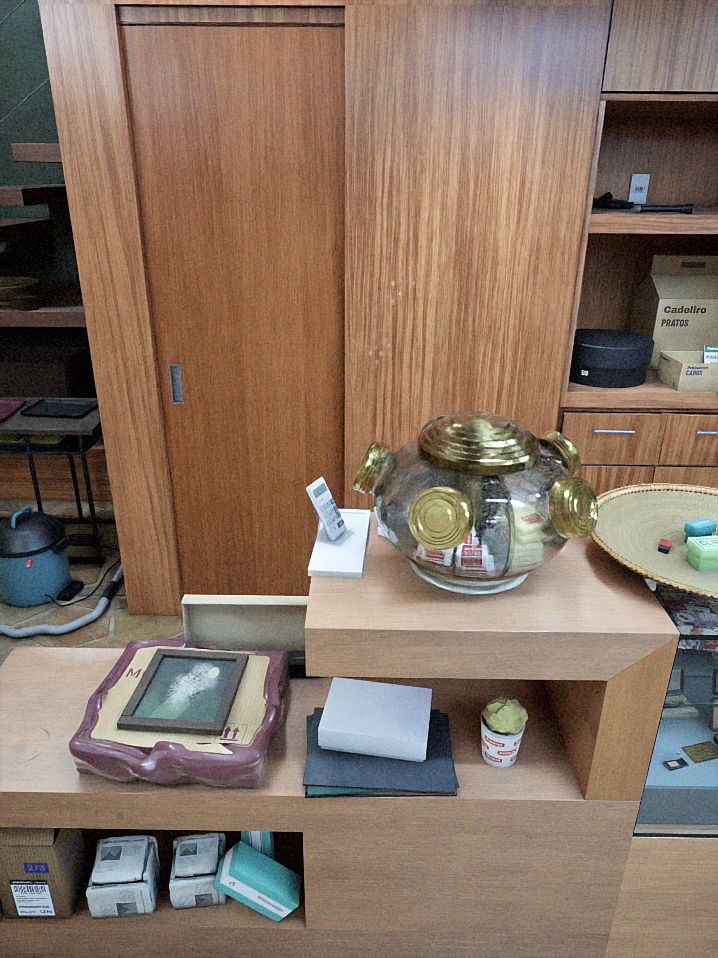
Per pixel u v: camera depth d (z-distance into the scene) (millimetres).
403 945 1541
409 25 2059
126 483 2681
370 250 2316
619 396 2562
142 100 2184
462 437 1236
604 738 1293
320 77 2152
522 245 2304
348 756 1432
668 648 1209
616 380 2591
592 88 2118
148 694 1477
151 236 2347
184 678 1519
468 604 1271
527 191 2237
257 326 2465
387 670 1236
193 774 1338
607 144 2862
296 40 2113
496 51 2082
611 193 2682
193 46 2123
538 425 2557
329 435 2628
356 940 1536
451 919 1504
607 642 1205
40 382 3719
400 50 2084
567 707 1474
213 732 1377
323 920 1511
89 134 2194
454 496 1133
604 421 2600
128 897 1515
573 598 1291
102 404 2554
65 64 2117
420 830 1396
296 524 2782
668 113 2625
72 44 2096
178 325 2467
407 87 2123
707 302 2738
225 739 1379
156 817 1390
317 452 2656
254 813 1382
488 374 2482
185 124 2209
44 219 4076
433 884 1460
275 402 2578
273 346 2493
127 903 1522
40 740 1489
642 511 1550
